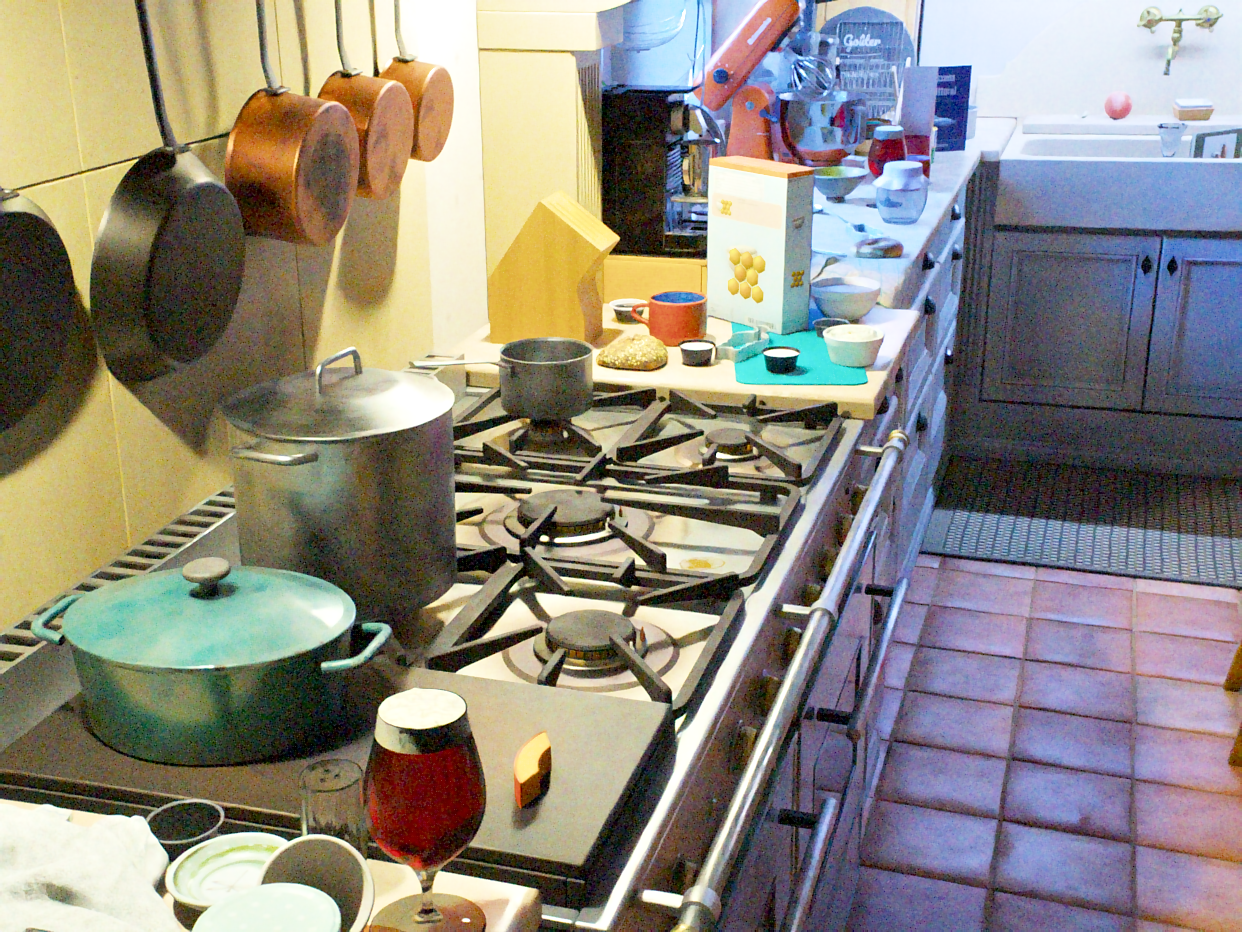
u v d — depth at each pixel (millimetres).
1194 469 4642
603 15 2659
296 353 2143
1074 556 4105
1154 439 4661
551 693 1525
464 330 2757
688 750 1495
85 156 1678
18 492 1622
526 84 2694
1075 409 4700
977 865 2849
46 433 1655
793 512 2035
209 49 1883
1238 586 3931
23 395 1576
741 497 2135
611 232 2685
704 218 3515
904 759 3180
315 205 1951
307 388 1682
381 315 2385
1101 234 4526
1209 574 3997
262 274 2040
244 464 1651
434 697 1155
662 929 1426
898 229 3539
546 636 1695
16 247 1510
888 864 2849
